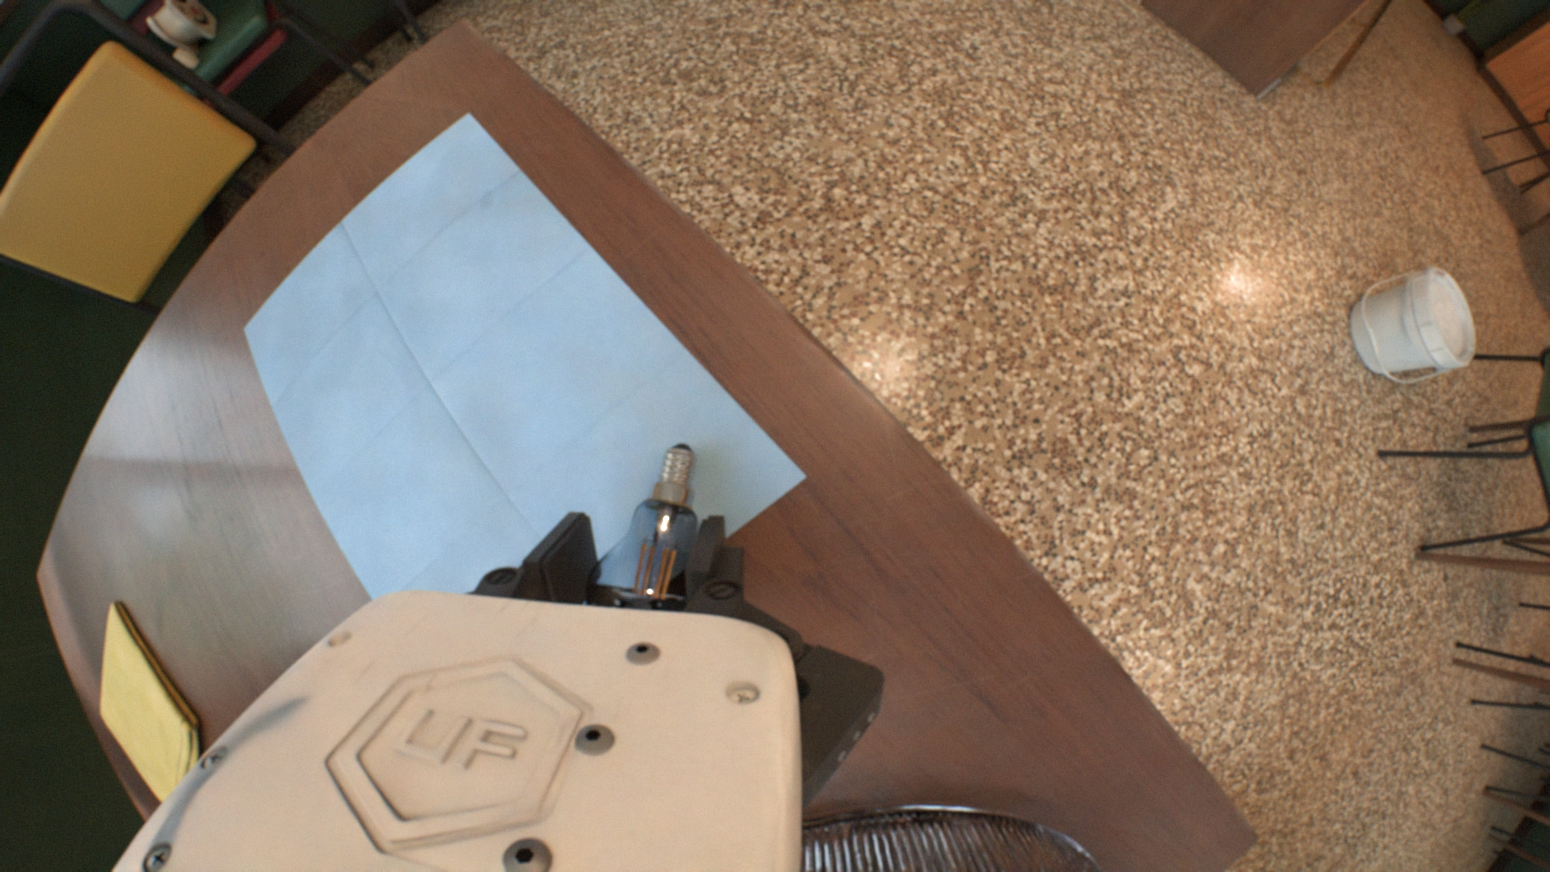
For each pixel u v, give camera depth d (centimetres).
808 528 18.7
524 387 20.0
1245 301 94.1
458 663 7.0
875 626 18.1
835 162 102.3
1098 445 91.3
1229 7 86.7
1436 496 82.6
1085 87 104.1
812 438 19.2
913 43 107.4
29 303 38.6
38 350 39.1
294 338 21.1
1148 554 87.5
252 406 20.7
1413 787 66.4
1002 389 93.8
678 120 105.9
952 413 93.6
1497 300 89.1
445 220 21.5
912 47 107.2
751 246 100.1
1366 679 76.9
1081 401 92.7
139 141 25.2
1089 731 16.8
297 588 19.1
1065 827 16.1
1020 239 98.1
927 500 18.7
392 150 22.6
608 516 19.1
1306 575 83.7
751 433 19.3
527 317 20.4
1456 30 106.0
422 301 20.9
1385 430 87.0
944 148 102.0
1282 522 86.2
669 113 106.4
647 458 19.3
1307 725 77.0
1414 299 69.2
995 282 97.0
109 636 18.2
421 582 18.9
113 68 18.2
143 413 21.3
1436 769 65.9
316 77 112.5
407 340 20.6
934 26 108.3
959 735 17.2
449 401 20.1
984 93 104.3
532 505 19.2
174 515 20.1
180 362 21.6
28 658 20.4
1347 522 84.6
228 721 18.0
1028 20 108.3
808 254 99.3
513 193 21.4
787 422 19.3
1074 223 98.3
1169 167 99.9
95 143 21.1
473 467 19.6
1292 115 102.1
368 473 19.8
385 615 8.1
